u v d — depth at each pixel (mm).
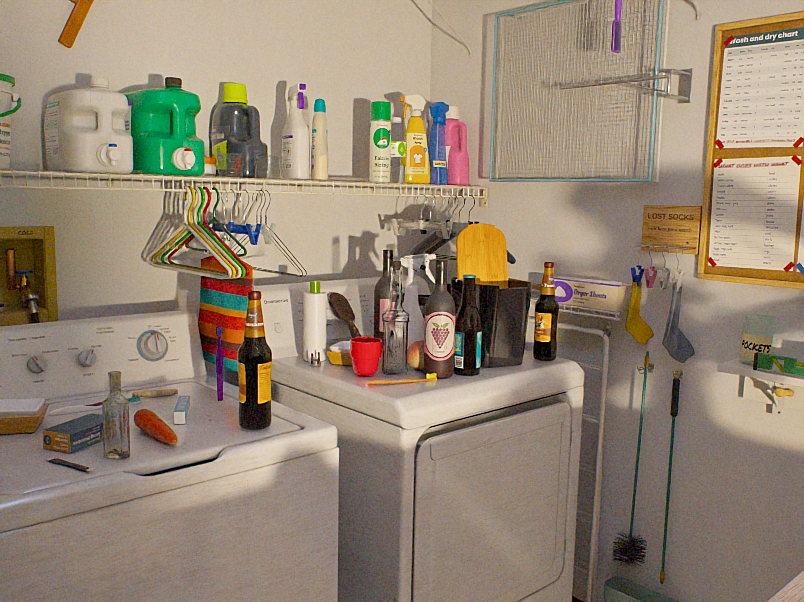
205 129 2200
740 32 1915
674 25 2053
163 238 2153
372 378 1875
